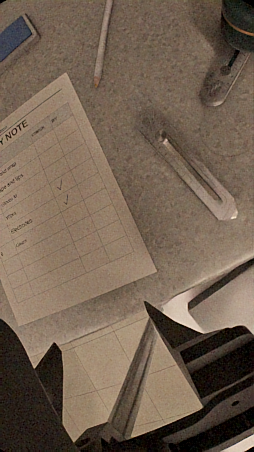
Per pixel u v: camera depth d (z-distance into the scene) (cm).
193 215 23.0
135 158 24.6
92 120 26.0
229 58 20.9
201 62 22.4
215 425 6.8
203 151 22.6
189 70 22.7
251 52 19.3
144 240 24.5
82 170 26.4
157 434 6.7
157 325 12.1
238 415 7.2
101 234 25.8
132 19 24.3
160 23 23.4
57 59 27.2
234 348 7.5
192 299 94.6
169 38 23.2
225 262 22.2
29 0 28.9
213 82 21.3
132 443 5.6
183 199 23.3
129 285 25.1
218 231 22.4
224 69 20.7
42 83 27.9
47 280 28.0
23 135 28.7
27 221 28.7
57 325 27.8
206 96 21.6
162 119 22.9
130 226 24.8
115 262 25.4
